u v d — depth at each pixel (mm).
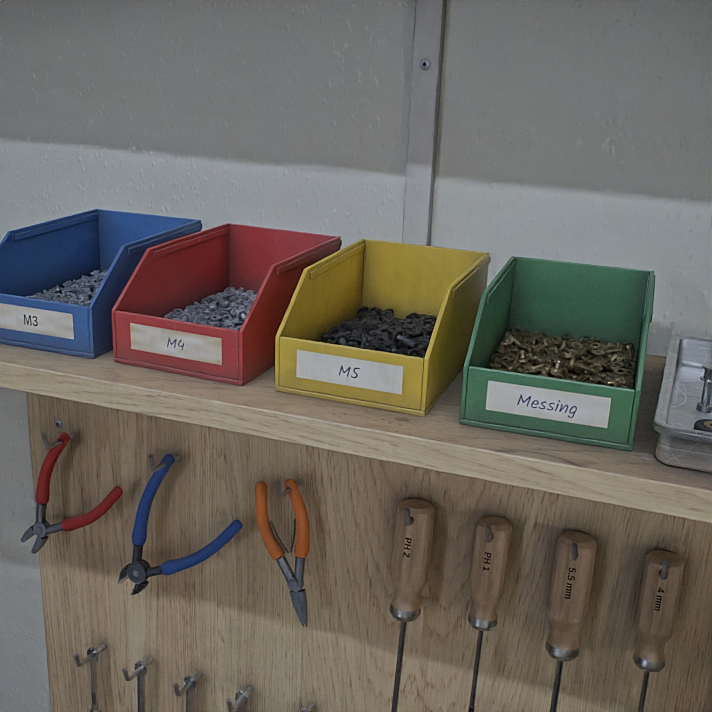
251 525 905
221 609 949
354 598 888
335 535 874
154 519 945
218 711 992
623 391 541
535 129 724
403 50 742
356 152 780
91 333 661
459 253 717
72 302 730
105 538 976
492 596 788
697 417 596
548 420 560
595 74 698
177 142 836
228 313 721
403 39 739
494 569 784
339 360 597
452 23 723
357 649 904
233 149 819
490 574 784
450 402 615
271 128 801
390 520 848
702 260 710
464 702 878
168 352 642
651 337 740
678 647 786
